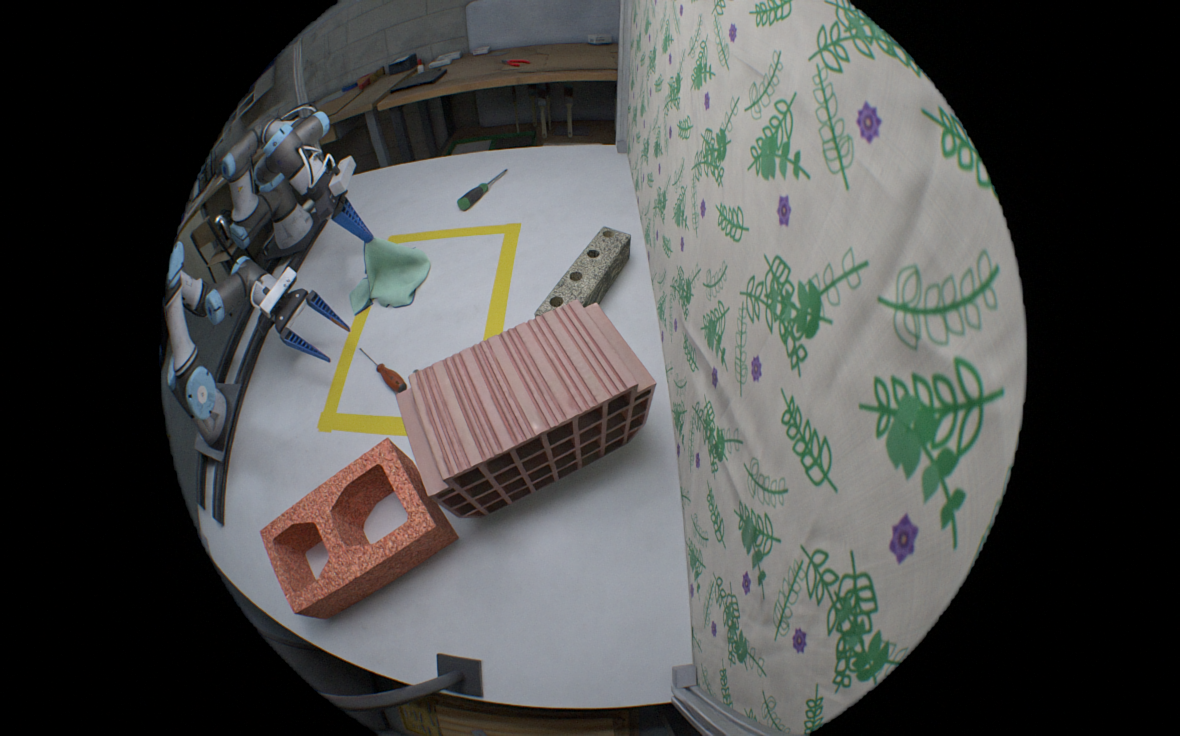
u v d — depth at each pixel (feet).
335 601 1.186
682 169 1.504
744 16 0.644
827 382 0.598
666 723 2.099
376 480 1.537
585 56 4.059
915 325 0.370
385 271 2.470
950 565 0.221
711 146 1.113
